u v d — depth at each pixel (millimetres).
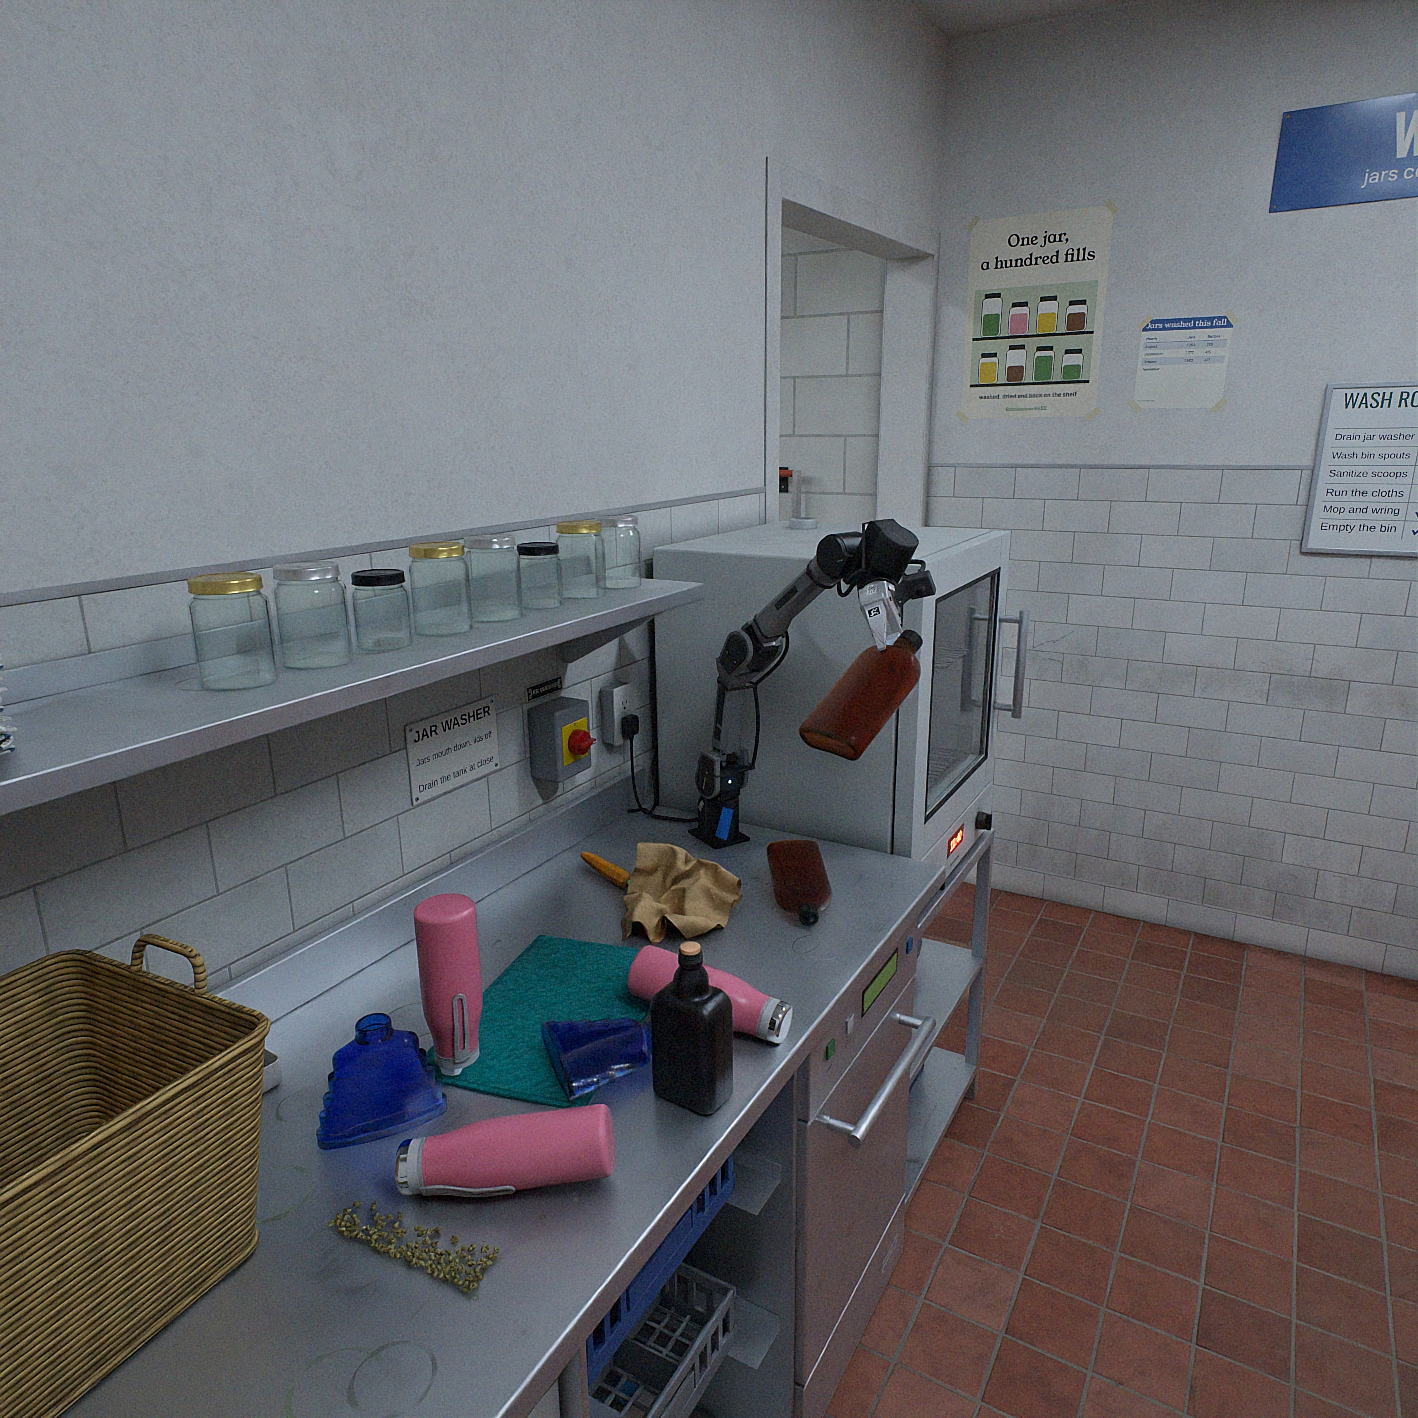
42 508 1073
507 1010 1393
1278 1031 2883
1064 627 3383
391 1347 904
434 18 1434
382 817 1529
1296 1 2717
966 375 3345
